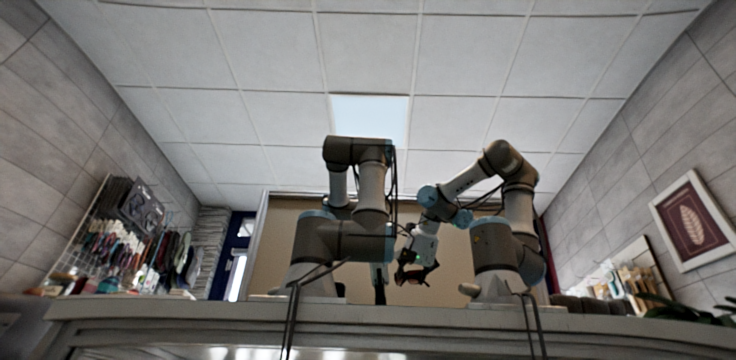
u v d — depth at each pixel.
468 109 2.772
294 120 2.926
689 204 2.116
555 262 3.667
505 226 0.825
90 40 2.413
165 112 2.907
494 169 0.939
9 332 1.188
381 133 3.001
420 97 2.688
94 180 2.573
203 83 2.654
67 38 2.395
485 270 0.778
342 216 1.078
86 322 0.661
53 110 2.292
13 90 2.117
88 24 2.325
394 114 2.822
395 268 1.575
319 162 3.362
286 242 1.634
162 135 3.132
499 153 0.928
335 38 2.319
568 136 2.983
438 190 1.023
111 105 2.709
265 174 3.546
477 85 2.586
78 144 2.446
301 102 2.767
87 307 0.664
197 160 3.400
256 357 0.959
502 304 0.685
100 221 2.503
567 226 3.449
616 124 2.771
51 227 2.296
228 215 4.027
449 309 0.666
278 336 0.657
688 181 2.122
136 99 2.805
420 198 1.035
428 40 2.310
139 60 2.513
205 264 3.693
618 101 2.672
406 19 2.201
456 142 3.079
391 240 0.805
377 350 0.646
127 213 2.573
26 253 2.185
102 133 2.631
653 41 2.287
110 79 2.659
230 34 2.324
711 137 2.026
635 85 2.553
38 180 2.216
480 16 2.173
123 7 2.216
